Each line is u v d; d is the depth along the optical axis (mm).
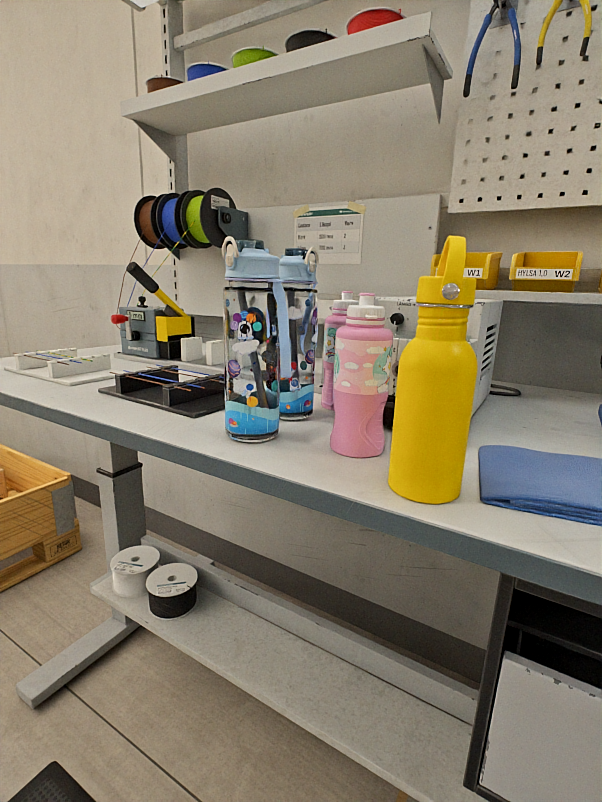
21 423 2335
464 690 801
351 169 1109
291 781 961
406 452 391
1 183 1963
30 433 2305
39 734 1041
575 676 611
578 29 764
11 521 1493
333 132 1113
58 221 1798
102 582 1141
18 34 1688
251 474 461
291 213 1132
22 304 2080
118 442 577
